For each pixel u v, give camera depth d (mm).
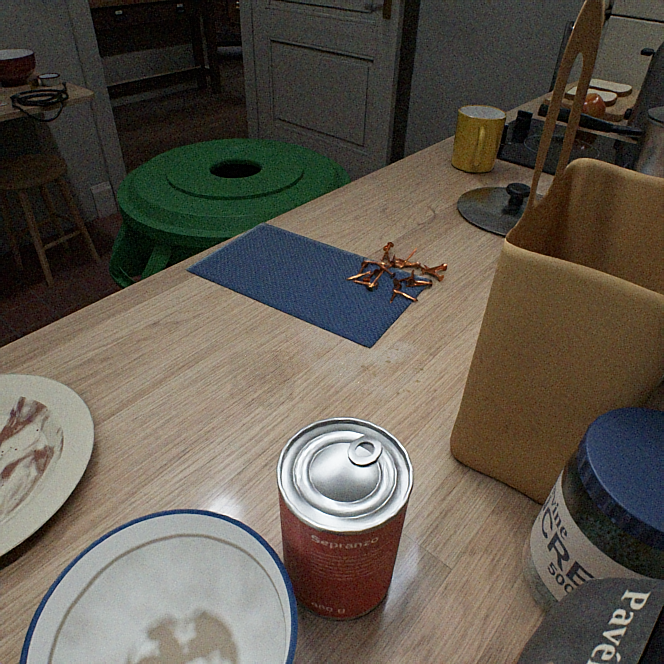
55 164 2012
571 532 280
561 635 196
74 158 2411
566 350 305
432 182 852
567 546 285
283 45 2745
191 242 1081
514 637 312
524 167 919
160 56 4281
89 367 489
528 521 374
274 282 605
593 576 274
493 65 2256
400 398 468
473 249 682
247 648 289
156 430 432
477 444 386
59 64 2179
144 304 569
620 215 405
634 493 250
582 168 406
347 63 2520
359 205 776
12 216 2307
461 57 2333
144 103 4257
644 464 263
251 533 290
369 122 2596
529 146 993
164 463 406
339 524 253
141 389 468
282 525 288
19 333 1907
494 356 334
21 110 1620
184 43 4393
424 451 422
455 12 2252
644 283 425
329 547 259
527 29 2095
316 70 2669
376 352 516
